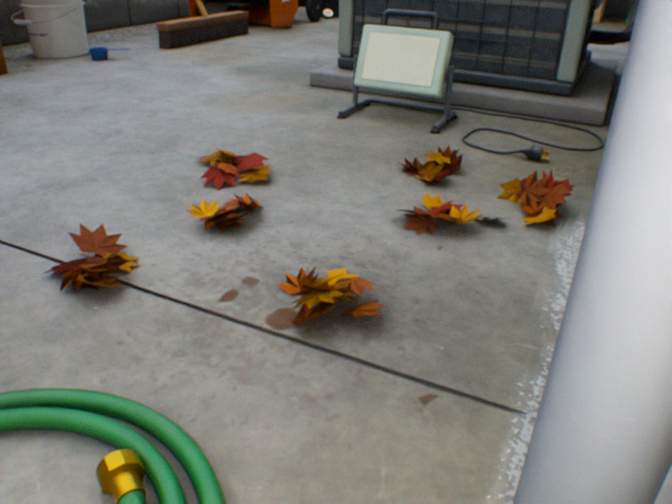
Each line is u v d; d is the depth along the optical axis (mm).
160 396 584
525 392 603
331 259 848
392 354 655
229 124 1456
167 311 718
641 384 206
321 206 1016
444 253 873
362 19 1789
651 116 176
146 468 483
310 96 1742
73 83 1841
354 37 1829
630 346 203
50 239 881
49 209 978
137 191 1057
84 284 760
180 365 628
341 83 1813
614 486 231
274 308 731
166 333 678
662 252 185
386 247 886
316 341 673
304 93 1775
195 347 657
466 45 1688
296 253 861
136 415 535
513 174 1187
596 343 213
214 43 2618
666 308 191
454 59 1720
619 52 2758
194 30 2558
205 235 906
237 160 1156
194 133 1381
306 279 715
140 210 983
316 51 2479
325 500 479
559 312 739
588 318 215
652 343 198
